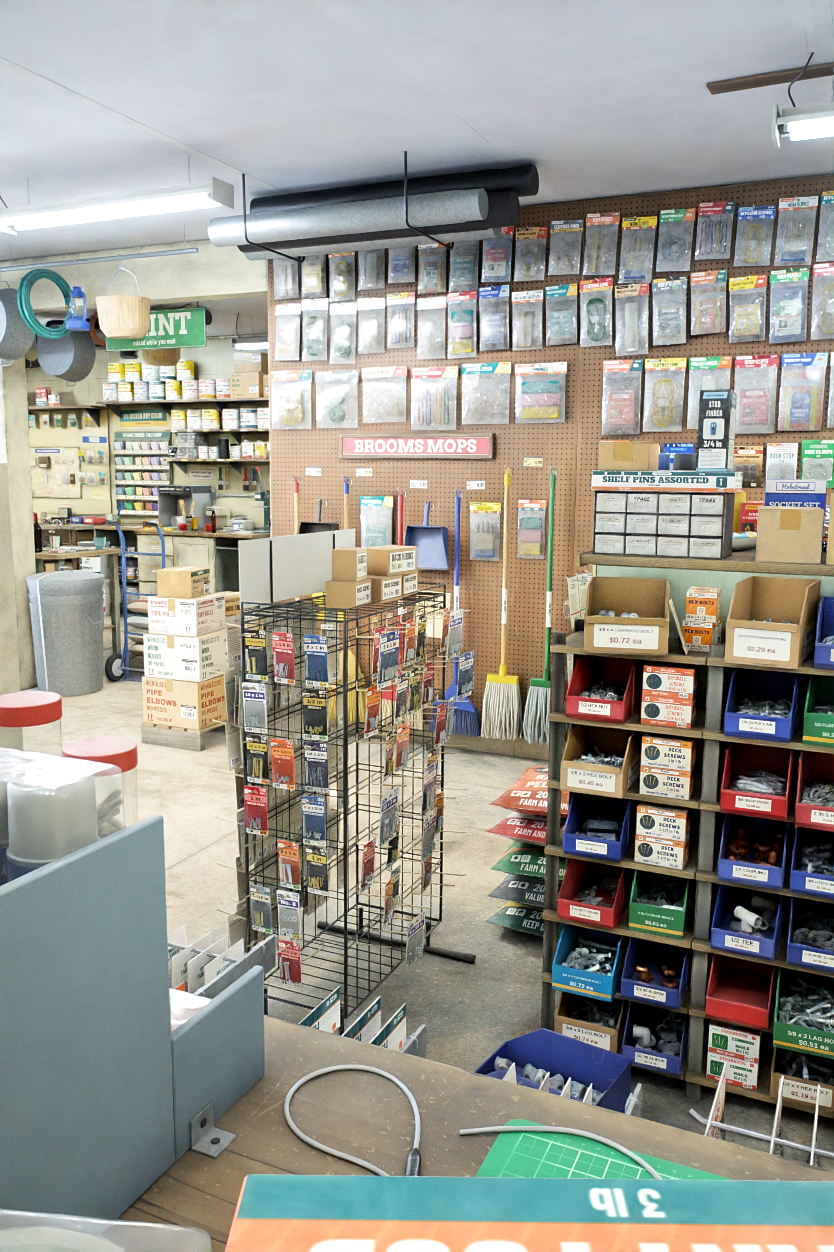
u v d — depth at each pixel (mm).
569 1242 230
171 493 10081
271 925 2601
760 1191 247
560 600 5063
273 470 5665
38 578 6478
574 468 4942
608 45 3039
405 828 4226
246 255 4866
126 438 10432
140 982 757
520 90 3406
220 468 9965
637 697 2436
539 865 3135
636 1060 2408
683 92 3410
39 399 10578
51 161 4250
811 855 2360
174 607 5331
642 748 2336
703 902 2343
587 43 3027
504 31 2949
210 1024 846
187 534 9501
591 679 2558
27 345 5929
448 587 5311
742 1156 830
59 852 716
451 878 3714
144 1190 780
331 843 3119
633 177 4402
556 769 2452
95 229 5463
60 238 5687
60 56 3159
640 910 2382
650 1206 241
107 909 718
